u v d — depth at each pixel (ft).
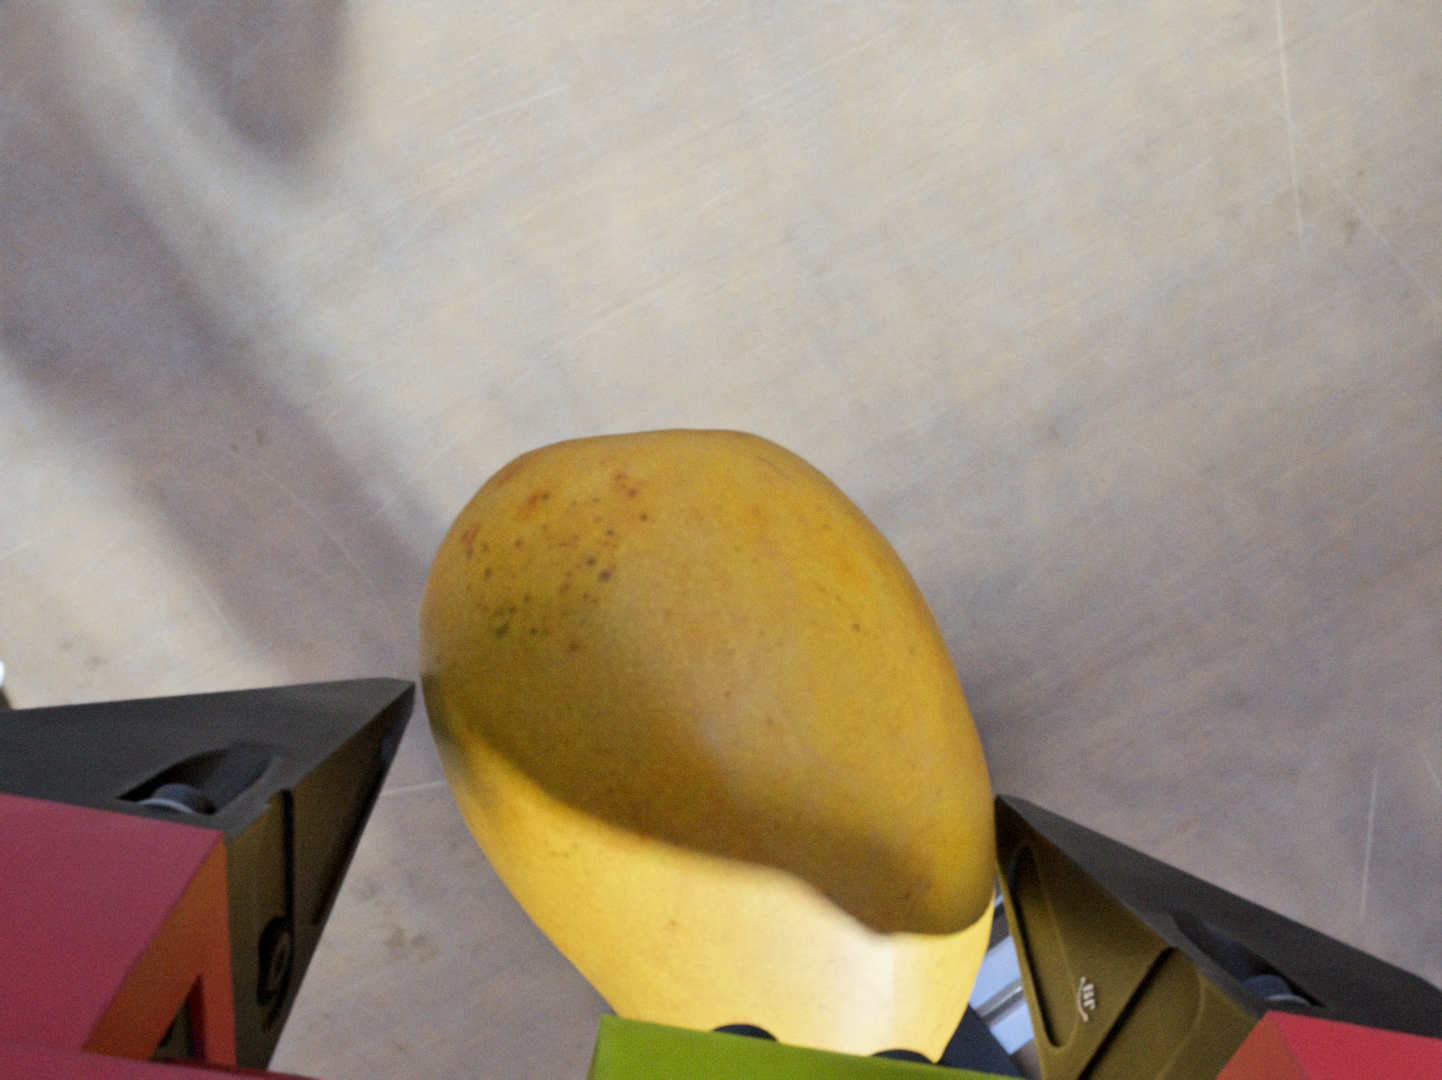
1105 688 1.240
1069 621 1.214
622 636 0.370
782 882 0.389
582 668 0.372
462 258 1.048
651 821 0.381
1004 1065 1.169
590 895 0.400
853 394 1.125
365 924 1.201
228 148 1.001
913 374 1.127
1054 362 1.142
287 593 1.104
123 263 1.013
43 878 0.220
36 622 1.081
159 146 0.994
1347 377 1.185
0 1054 0.182
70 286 1.012
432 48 1.001
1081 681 1.234
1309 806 1.310
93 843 0.231
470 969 1.229
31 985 0.198
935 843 0.405
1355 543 1.234
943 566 1.181
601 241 1.059
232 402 1.054
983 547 1.182
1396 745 1.304
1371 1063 0.267
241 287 1.030
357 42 0.992
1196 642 1.240
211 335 1.037
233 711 0.354
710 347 1.096
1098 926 0.372
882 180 1.077
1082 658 1.227
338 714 0.378
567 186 1.043
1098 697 1.241
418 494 1.096
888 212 1.085
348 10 0.985
